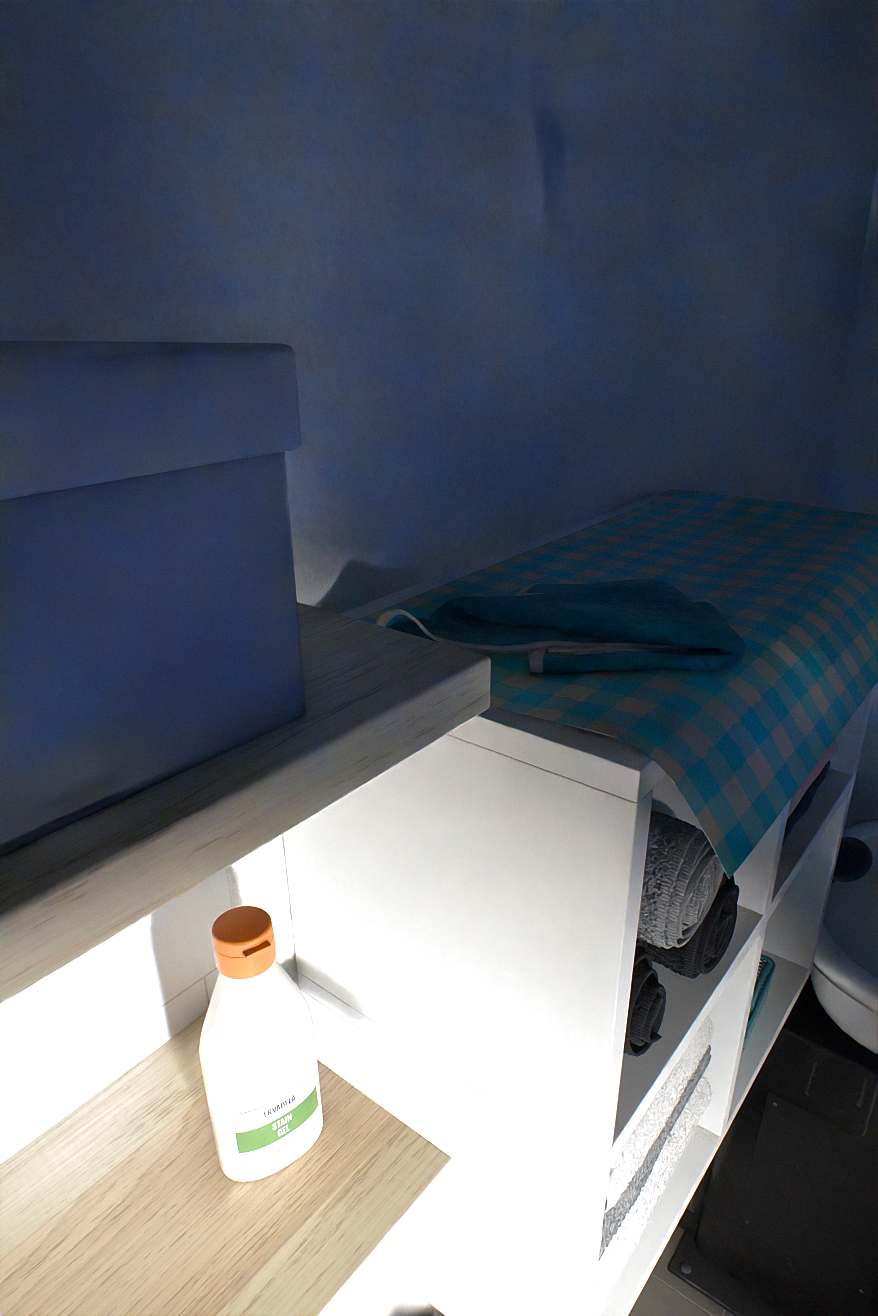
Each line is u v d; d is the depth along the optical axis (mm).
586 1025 463
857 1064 1313
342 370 541
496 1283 615
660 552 723
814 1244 1482
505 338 669
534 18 602
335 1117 499
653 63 743
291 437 246
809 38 1007
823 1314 1523
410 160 542
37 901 200
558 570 677
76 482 200
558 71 639
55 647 211
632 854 405
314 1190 456
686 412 980
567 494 807
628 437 879
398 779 498
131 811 234
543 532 789
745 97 906
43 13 353
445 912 510
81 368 194
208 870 241
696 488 1060
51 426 192
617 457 870
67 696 216
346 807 541
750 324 1073
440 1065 569
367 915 565
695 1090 767
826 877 968
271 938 418
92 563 213
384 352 567
